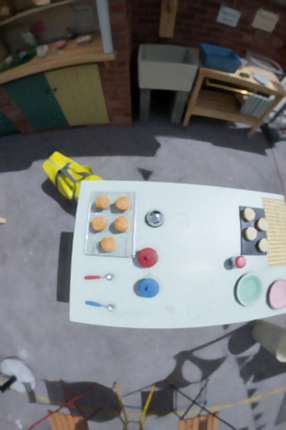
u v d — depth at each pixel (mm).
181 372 1187
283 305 610
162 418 1050
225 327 1278
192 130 1741
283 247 690
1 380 1105
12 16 594
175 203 744
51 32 898
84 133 1738
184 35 996
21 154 1707
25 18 695
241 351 1210
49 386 1132
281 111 1436
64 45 893
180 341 1264
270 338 979
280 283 640
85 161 1652
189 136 1719
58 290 1372
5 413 978
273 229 712
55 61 845
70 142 1717
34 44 919
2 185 1619
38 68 860
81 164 1645
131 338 1278
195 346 1248
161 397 1122
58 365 1200
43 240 1474
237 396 1076
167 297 656
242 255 688
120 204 682
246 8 602
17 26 743
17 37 849
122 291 664
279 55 906
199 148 1682
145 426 1023
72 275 678
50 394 1107
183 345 1254
